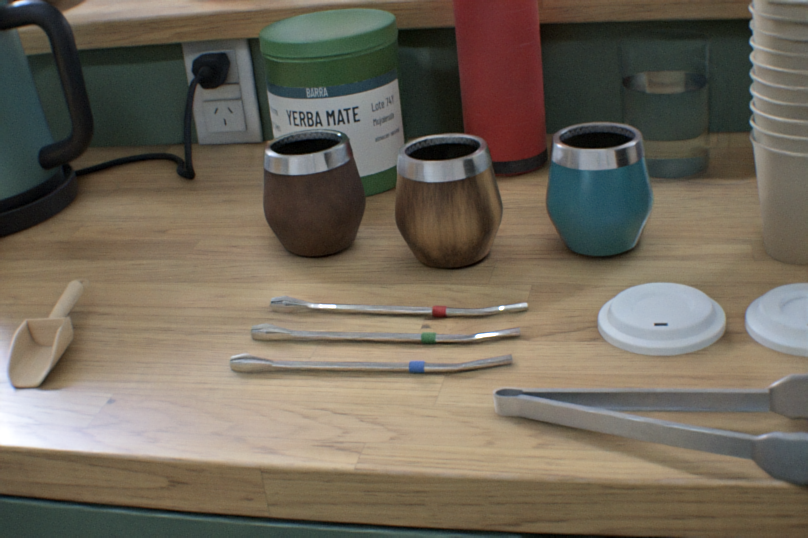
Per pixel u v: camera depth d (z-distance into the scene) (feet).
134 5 4.017
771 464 1.932
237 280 2.945
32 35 3.919
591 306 2.616
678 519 2.011
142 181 3.738
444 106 3.785
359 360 2.498
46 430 2.349
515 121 3.348
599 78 3.628
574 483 2.025
